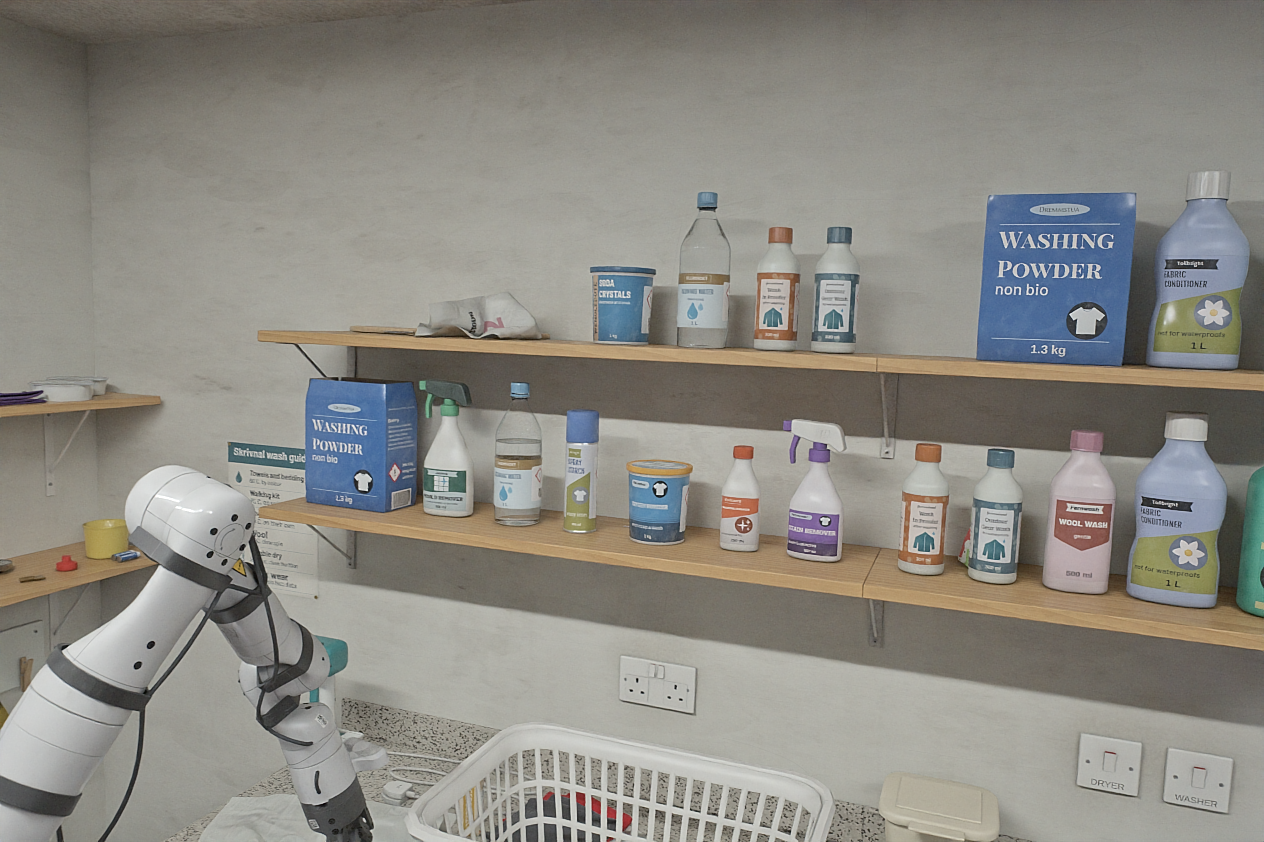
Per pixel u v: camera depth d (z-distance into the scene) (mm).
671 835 1609
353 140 1852
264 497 2006
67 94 2043
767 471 1610
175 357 2063
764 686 1645
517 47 1710
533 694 1812
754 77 1562
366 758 1219
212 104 1969
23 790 826
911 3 1465
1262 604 1217
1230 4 1317
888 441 1513
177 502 903
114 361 2129
